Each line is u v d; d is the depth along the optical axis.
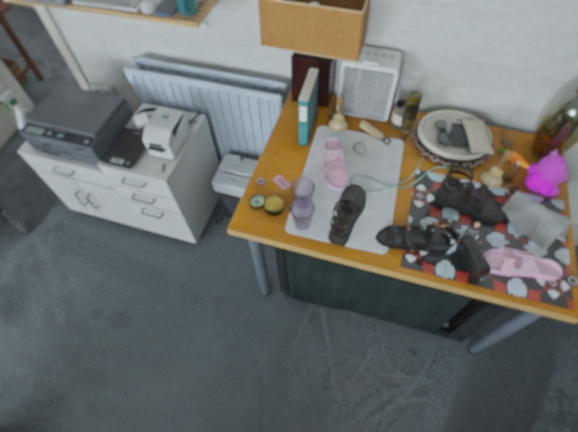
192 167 1.817
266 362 1.804
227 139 2.006
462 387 1.727
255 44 1.663
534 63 1.371
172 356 1.825
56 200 2.338
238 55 1.739
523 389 1.716
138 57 1.834
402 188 1.436
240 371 1.784
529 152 1.524
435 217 1.361
